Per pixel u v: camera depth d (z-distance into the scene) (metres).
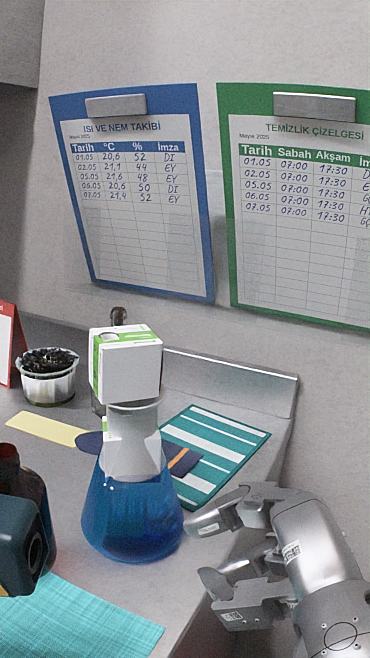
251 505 0.292
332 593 0.189
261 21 0.494
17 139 0.729
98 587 0.351
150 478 0.372
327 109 0.404
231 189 0.524
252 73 0.527
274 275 0.578
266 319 0.635
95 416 0.631
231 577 0.314
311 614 0.183
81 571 0.367
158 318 0.715
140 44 0.577
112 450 0.363
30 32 0.611
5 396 0.664
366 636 0.154
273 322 0.602
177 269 0.607
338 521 0.684
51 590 0.339
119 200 0.607
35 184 0.741
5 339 0.680
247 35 0.510
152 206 0.590
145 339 0.350
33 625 0.300
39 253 0.784
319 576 0.208
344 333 0.590
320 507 0.248
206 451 0.560
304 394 0.644
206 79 0.557
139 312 0.727
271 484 0.298
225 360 0.670
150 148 0.532
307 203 0.492
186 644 0.327
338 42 0.463
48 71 0.657
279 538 0.244
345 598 0.182
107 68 0.612
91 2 0.581
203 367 0.681
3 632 0.288
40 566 0.210
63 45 0.629
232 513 0.317
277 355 0.645
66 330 0.782
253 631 0.873
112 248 0.672
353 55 0.462
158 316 0.714
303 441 0.669
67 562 0.375
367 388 0.597
